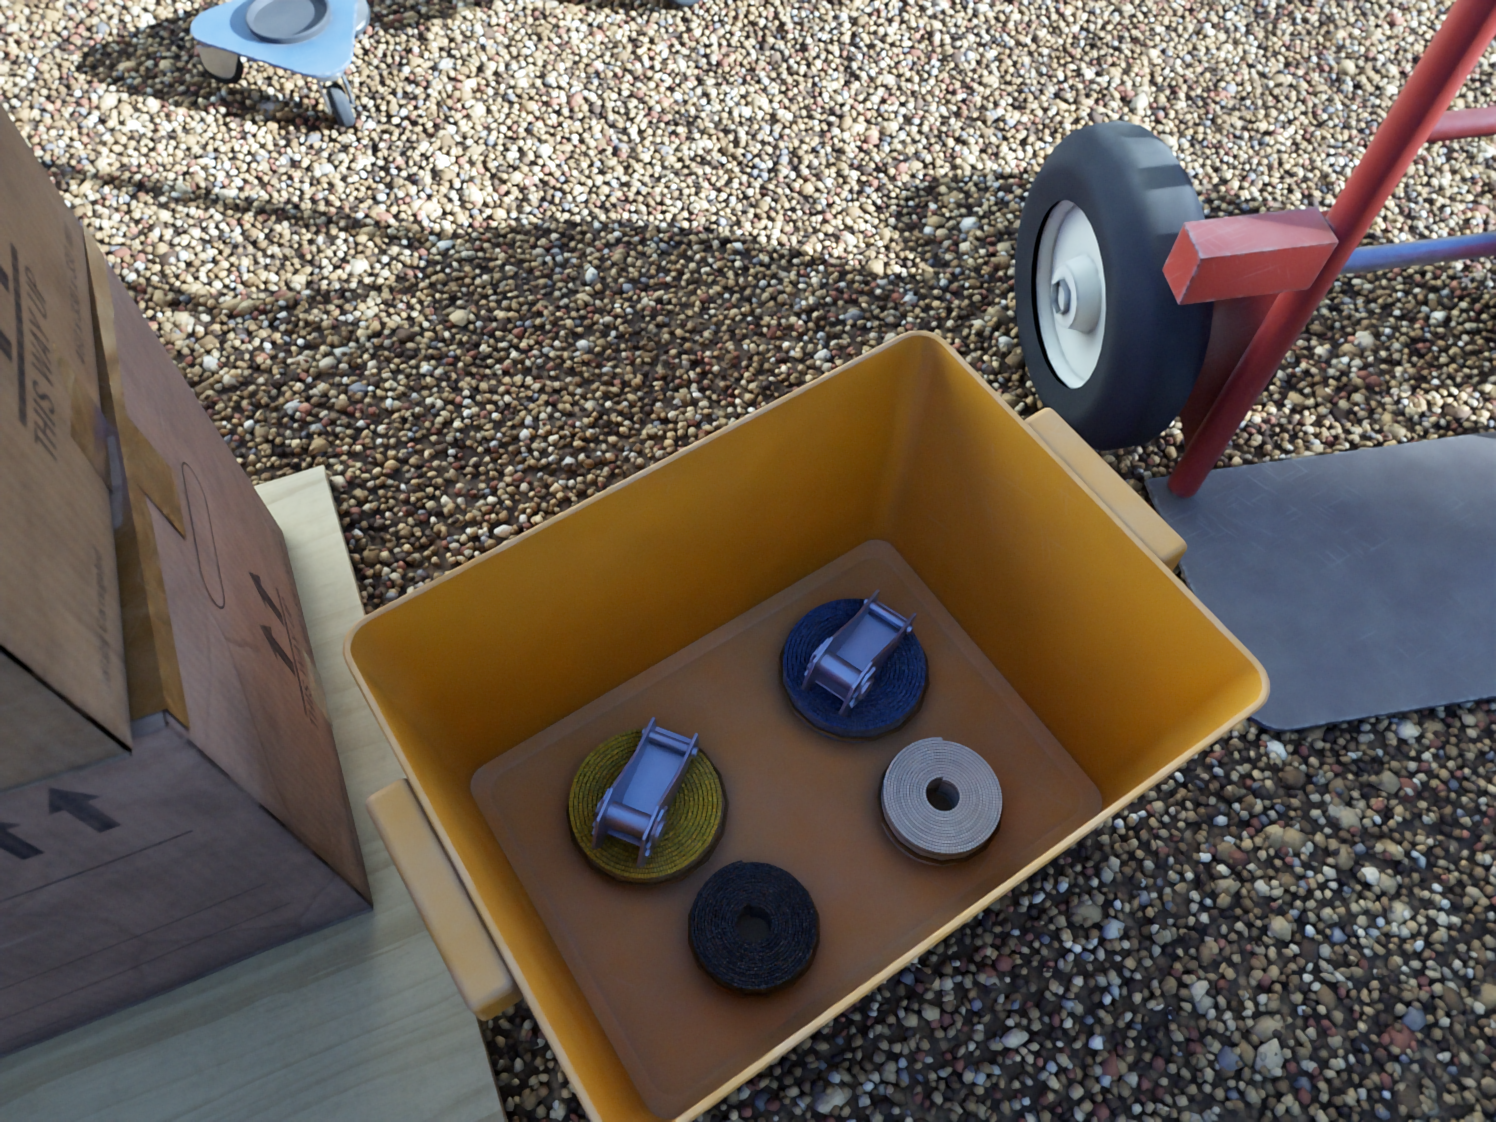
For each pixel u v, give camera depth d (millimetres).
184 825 552
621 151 1157
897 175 1148
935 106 1195
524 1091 716
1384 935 774
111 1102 698
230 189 1124
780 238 1094
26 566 412
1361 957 767
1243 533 919
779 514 767
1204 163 1153
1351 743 840
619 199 1123
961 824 735
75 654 433
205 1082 704
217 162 1143
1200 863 798
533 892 738
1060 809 772
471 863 565
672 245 1091
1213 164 1154
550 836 759
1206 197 1129
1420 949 764
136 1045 714
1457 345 1041
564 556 660
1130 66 1238
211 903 638
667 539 710
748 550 778
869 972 714
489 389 1000
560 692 768
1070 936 767
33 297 496
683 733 797
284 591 811
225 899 642
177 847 568
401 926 752
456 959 517
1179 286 700
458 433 976
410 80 1216
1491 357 1033
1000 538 740
